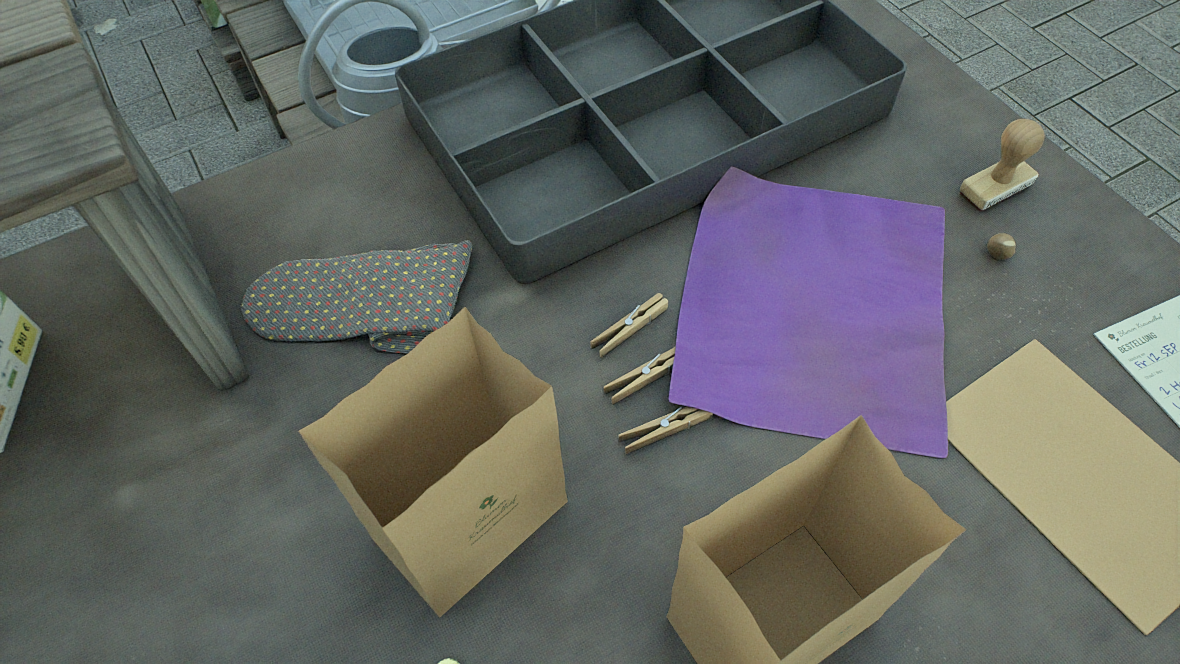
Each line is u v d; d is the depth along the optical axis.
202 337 0.597
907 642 0.540
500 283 0.702
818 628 0.546
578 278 0.703
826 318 0.673
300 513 0.596
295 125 1.155
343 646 0.546
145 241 0.514
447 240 0.728
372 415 0.488
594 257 0.715
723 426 0.626
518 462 0.492
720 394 0.634
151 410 0.644
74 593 0.568
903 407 0.629
